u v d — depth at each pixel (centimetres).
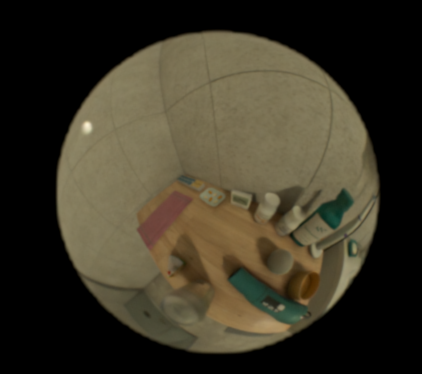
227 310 6.6
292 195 18.8
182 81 11.1
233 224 24.4
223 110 15.7
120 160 19.4
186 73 8.1
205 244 20.6
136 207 32.4
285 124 10.3
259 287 8.2
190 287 7.5
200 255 18.4
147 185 35.2
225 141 22.3
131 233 30.8
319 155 8.5
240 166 25.0
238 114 14.7
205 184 40.7
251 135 16.8
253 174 23.9
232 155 24.2
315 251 10.0
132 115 14.2
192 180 40.1
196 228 24.5
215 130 21.6
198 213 28.7
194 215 28.2
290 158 14.1
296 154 12.6
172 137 35.9
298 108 6.0
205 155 31.1
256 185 25.6
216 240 21.3
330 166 7.2
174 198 33.9
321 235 8.1
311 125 6.4
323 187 10.6
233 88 9.9
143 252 39.1
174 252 18.8
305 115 6.0
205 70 6.9
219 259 17.3
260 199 28.0
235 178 29.5
